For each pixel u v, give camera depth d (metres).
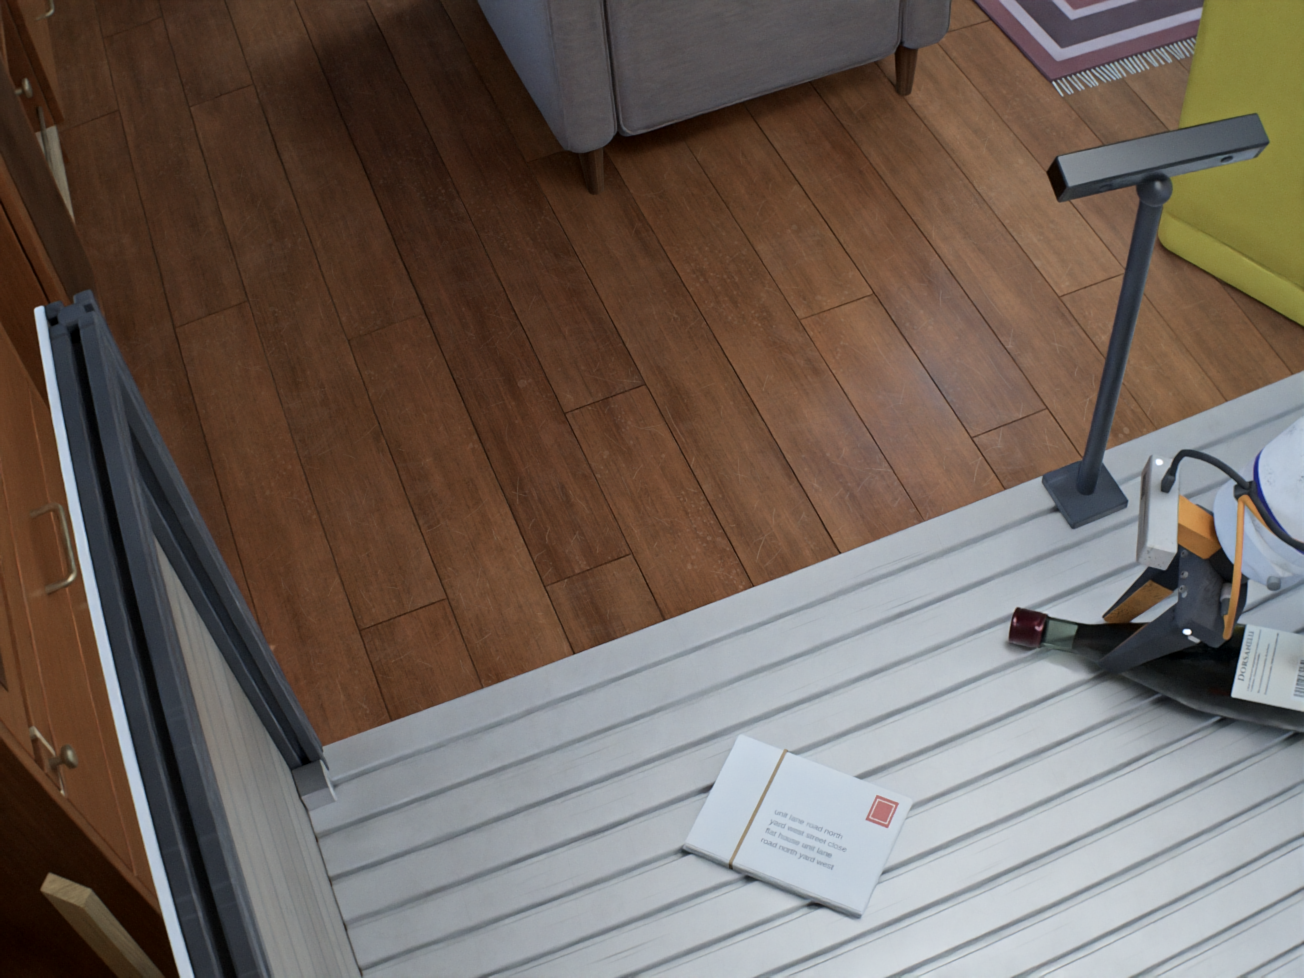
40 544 1.746
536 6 2.407
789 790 1.299
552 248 2.724
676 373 2.547
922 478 2.400
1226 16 2.217
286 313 2.680
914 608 1.410
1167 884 1.236
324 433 2.524
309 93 3.015
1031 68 2.927
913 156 2.802
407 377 2.579
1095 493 1.449
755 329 2.589
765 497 2.399
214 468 2.498
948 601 1.421
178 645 0.777
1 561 1.539
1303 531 1.101
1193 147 1.108
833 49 2.670
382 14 3.145
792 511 2.381
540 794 1.325
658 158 2.836
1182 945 1.204
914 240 2.683
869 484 2.400
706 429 2.479
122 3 3.259
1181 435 1.495
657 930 1.249
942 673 1.366
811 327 2.585
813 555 2.334
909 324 2.576
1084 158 1.100
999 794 1.296
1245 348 2.506
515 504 2.420
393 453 2.492
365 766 1.349
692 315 2.616
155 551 0.813
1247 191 2.414
